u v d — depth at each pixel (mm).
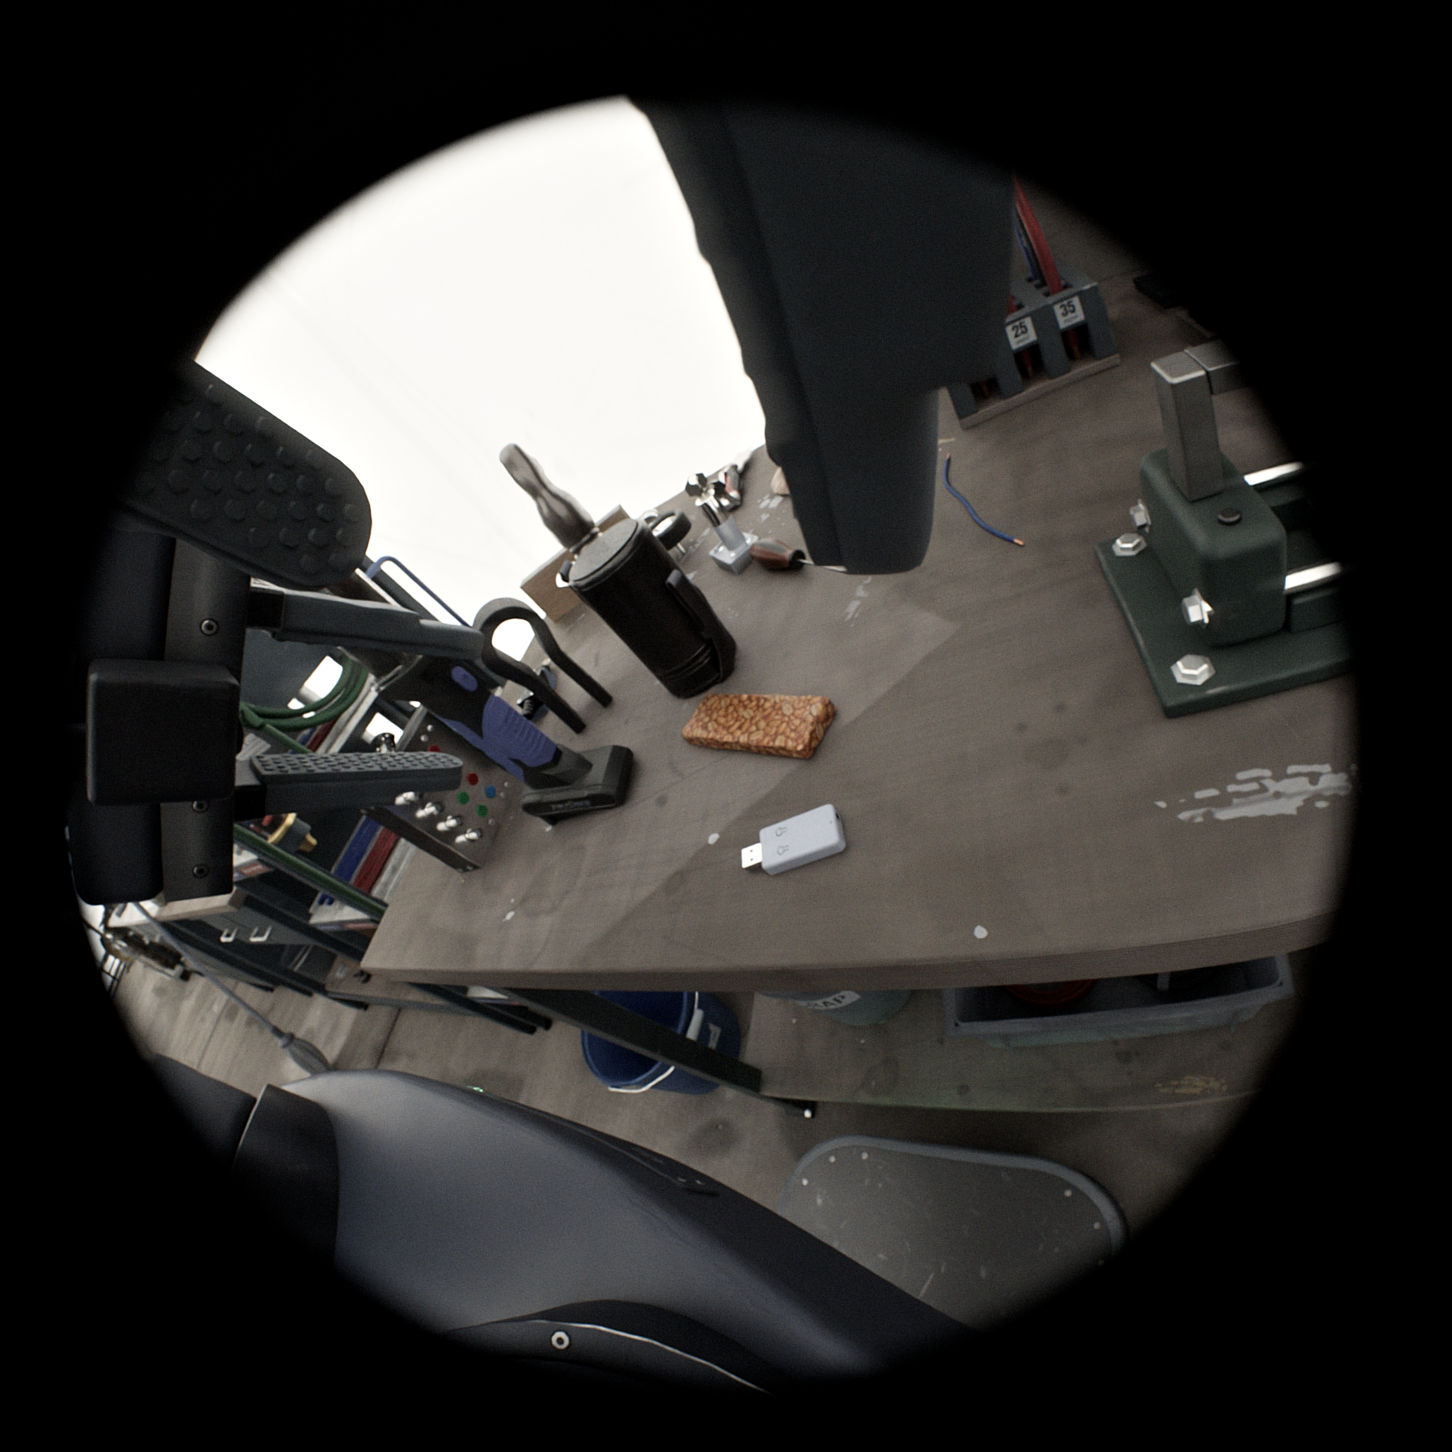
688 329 985
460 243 908
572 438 1192
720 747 411
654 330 995
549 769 439
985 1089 754
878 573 53
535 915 423
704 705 437
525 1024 1586
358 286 983
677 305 956
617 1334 111
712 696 438
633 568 402
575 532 525
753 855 327
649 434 1158
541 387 1111
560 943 387
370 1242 207
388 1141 241
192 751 122
